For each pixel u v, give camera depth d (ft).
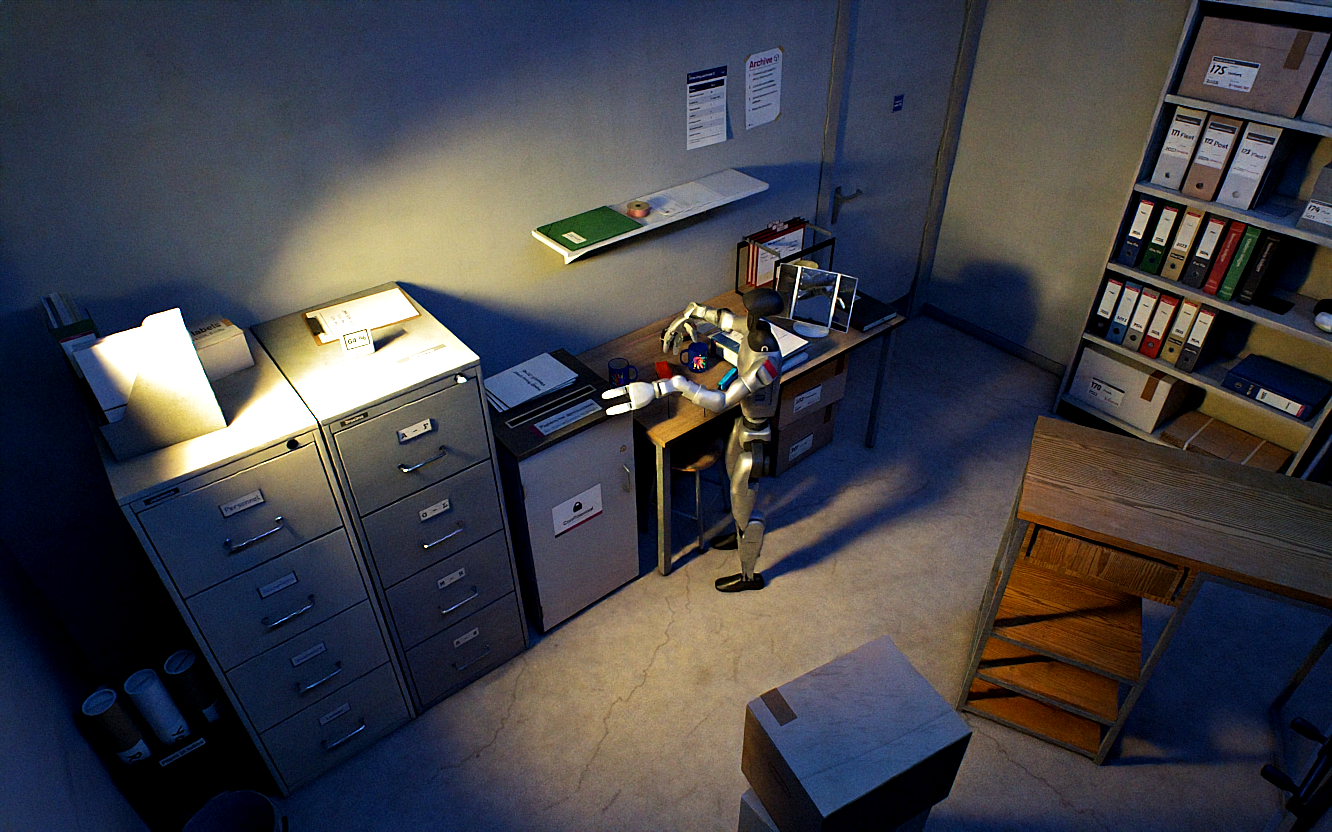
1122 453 8.184
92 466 7.886
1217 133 10.606
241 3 6.902
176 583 6.733
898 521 11.965
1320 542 7.155
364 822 8.504
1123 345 12.647
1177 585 7.227
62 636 8.173
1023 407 14.184
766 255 12.150
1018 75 13.468
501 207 9.416
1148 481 7.839
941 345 15.854
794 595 10.868
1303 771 8.791
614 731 9.301
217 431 6.768
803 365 10.883
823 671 6.547
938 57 13.292
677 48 9.942
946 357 15.506
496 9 8.305
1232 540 7.194
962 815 8.466
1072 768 8.861
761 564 11.323
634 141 10.183
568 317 10.843
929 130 14.081
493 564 9.078
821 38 11.410
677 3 9.642
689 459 10.860
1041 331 14.930
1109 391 13.126
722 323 10.035
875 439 13.278
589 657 10.120
